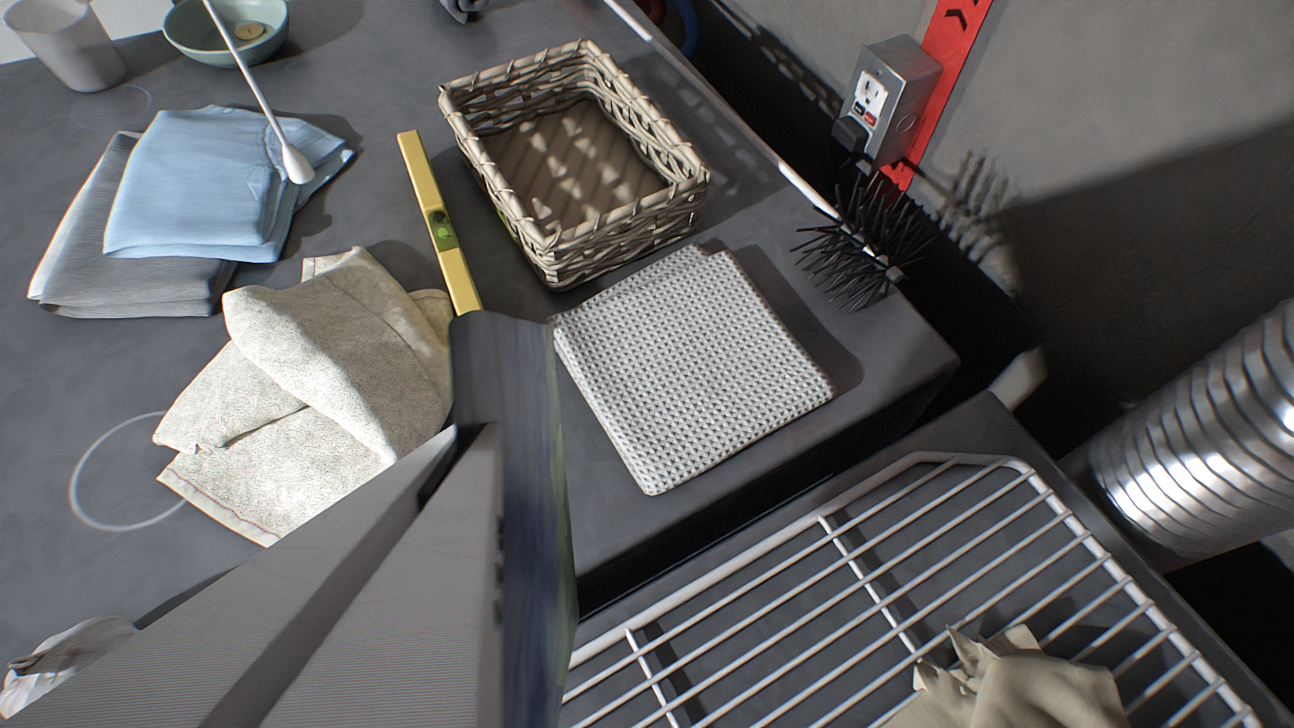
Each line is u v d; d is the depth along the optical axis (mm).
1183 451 406
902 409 535
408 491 102
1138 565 437
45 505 427
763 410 469
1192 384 404
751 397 475
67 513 424
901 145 630
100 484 435
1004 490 449
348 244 548
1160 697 397
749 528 440
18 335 490
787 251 564
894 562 420
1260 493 379
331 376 426
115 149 562
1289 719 395
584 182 587
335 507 95
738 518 532
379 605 69
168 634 66
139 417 460
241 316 448
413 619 67
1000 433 483
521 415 189
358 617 67
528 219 480
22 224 543
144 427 457
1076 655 397
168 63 655
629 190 585
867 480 452
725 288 526
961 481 463
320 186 576
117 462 443
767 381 483
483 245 553
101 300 486
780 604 414
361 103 638
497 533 100
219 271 516
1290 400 344
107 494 432
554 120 628
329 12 710
